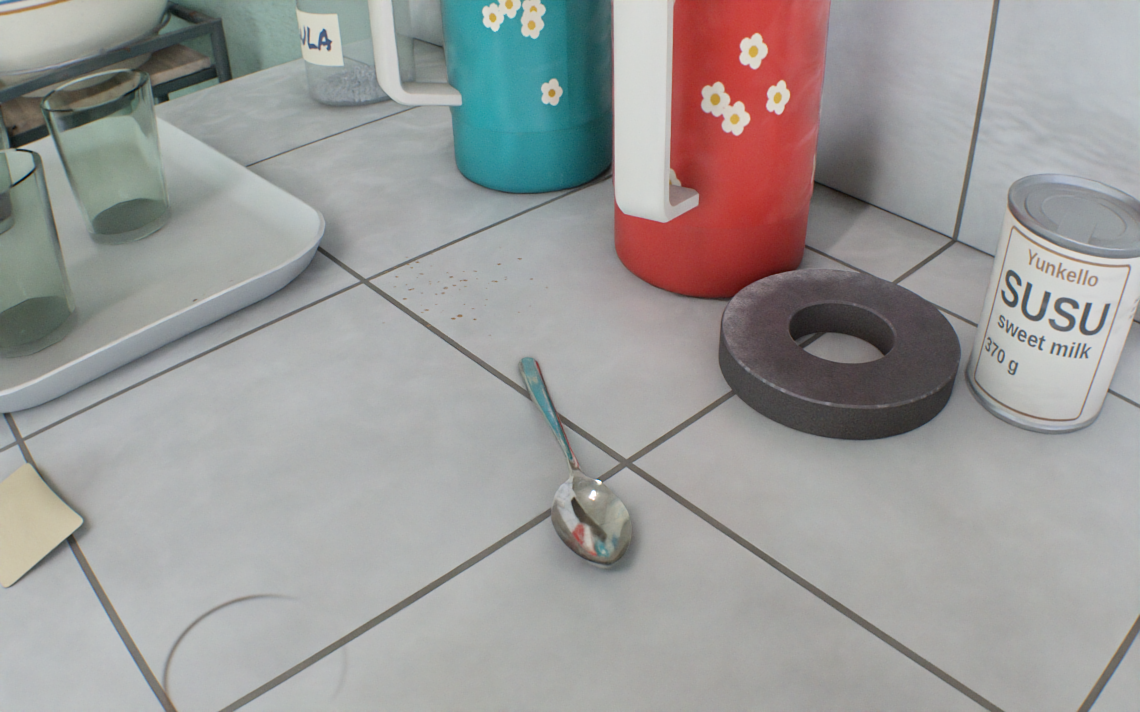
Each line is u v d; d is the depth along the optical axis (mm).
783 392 393
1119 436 386
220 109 745
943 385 392
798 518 358
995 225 506
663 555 345
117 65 1084
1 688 291
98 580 335
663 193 403
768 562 340
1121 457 375
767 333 426
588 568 341
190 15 1146
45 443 402
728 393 422
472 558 346
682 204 428
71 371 420
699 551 346
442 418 413
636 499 370
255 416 417
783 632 313
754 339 423
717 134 426
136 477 384
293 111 729
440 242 542
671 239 467
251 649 311
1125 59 405
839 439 394
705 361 442
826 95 558
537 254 527
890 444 390
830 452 388
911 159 531
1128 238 348
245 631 318
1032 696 282
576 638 315
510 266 517
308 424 412
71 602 326
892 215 558
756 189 443
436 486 378
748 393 410
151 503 371
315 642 314
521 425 408
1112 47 407
